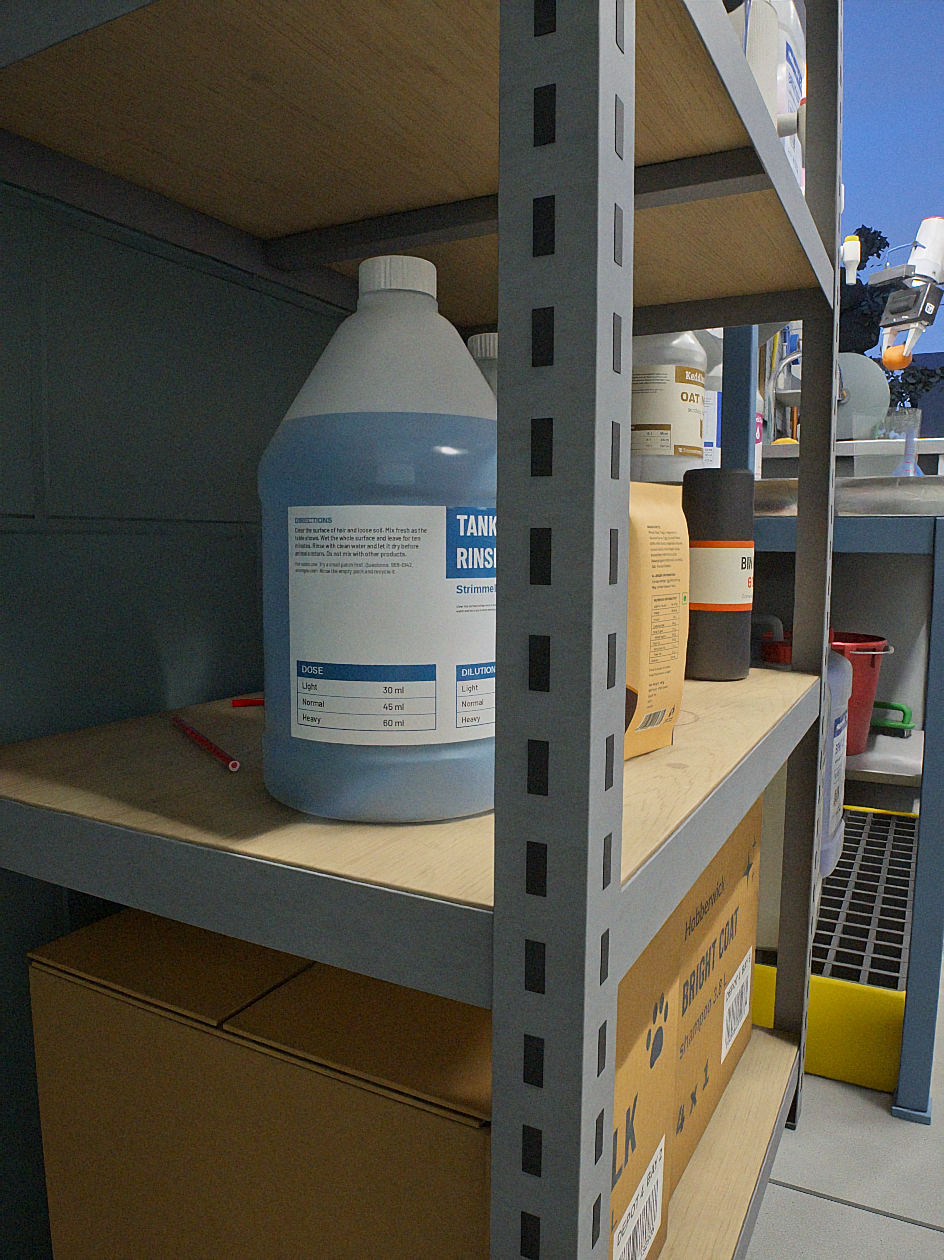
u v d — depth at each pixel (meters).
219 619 0.792
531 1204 0.337
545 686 0.317
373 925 0.365
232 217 0.744
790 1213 0.855
